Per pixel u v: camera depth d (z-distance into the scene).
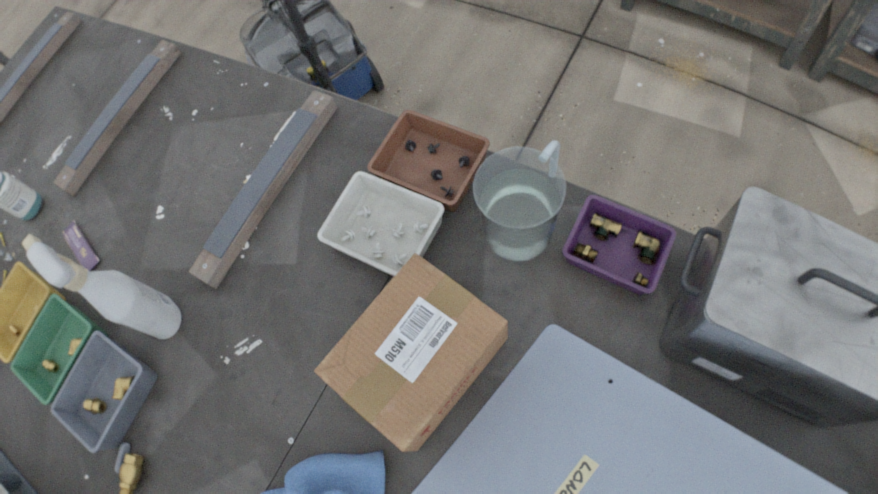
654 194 1.719
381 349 0.625
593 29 2.017
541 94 1.935
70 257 0.876
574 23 2.043
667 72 1.891
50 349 0.809
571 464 0.577
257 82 0.950
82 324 0.816
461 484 0.624
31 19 2.792
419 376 0.606
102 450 0.732
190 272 0.785
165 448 0.719
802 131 1.715
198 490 0.689
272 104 0.923
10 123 1.058
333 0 2.307
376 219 0.799
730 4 1.758
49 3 2.815
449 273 0.752
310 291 0.775
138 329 0.721
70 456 0.735
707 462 0.506
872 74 1.590
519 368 0.682
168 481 0.700
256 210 0.812
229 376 0.746
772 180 1.667
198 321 0.786
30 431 0.762
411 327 0.629
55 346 0.810
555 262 0.733
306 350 0.743
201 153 0.909
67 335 0.814
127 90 0.960
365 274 0.772
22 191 0.878
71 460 0.733
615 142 1.813
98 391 0.766
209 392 0.741
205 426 0.723
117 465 0.701
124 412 0.711
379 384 0.609
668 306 0.685
